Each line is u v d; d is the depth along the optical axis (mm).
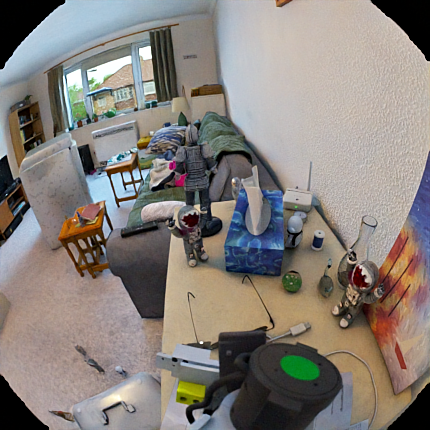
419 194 238
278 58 755
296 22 503
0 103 1780
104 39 2503
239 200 592
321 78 503
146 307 1222
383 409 175
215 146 1226
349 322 337
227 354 149
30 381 741
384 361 260
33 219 2507
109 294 1451
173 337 374
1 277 1540
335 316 369
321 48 442
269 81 937
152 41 2648
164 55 2783
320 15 364
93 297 1426
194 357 226
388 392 202
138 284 1109
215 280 480
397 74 226
